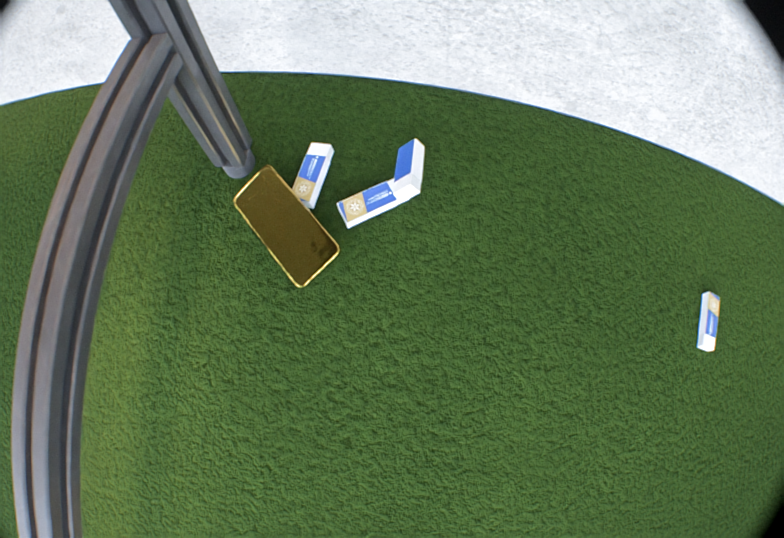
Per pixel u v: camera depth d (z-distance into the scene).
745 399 0.354
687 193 0.418
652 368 0.370
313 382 0.372
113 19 0.339
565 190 0.415
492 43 0.358
